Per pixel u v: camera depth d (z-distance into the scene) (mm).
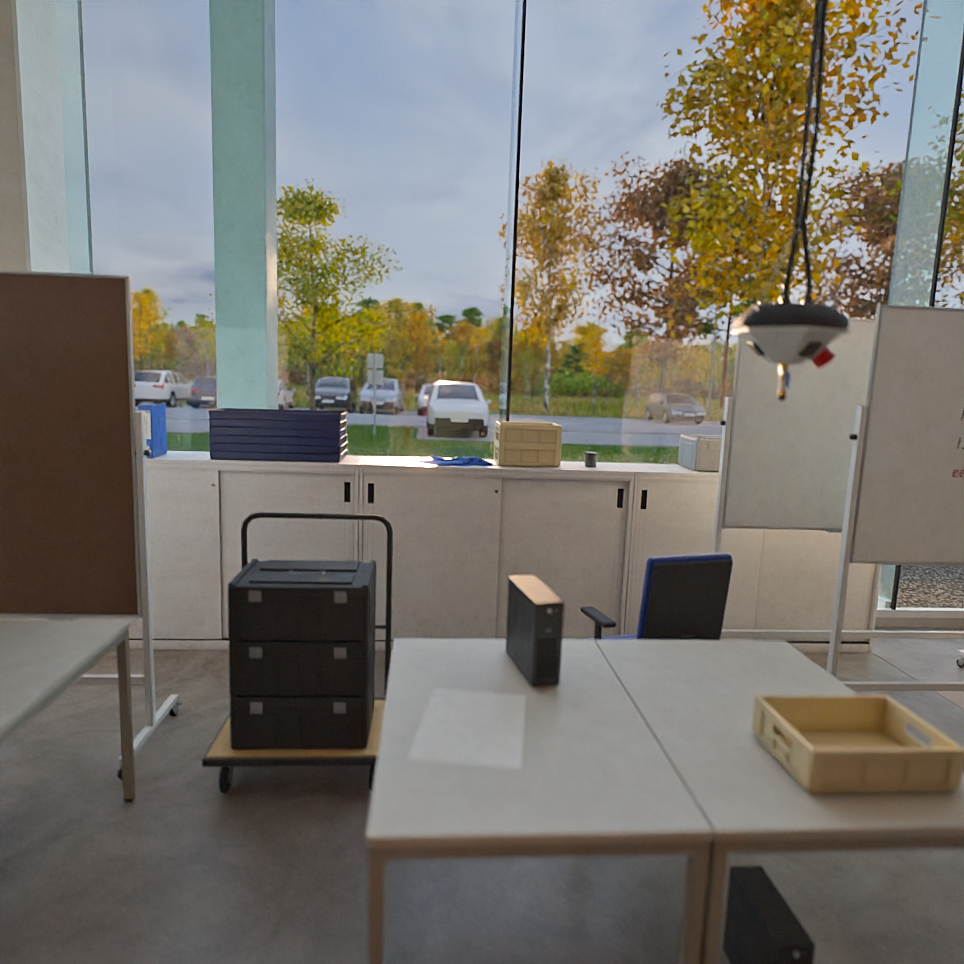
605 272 42927
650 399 36137
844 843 1580
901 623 5191
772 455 3867
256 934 2137
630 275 42107
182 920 2181
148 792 2832
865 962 2115
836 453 3895
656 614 2945
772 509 3914
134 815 2684
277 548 4274
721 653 2583
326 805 2790
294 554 4288
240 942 2105
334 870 2425
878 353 3105
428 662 2404
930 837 1595
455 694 2167
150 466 4108
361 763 2813
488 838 1504
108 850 2484
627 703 2149
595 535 4420
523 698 2157
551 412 38539
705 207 15931
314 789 2894
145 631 3093
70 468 2975
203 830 2611
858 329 3798
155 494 4144
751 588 4530
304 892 2317
